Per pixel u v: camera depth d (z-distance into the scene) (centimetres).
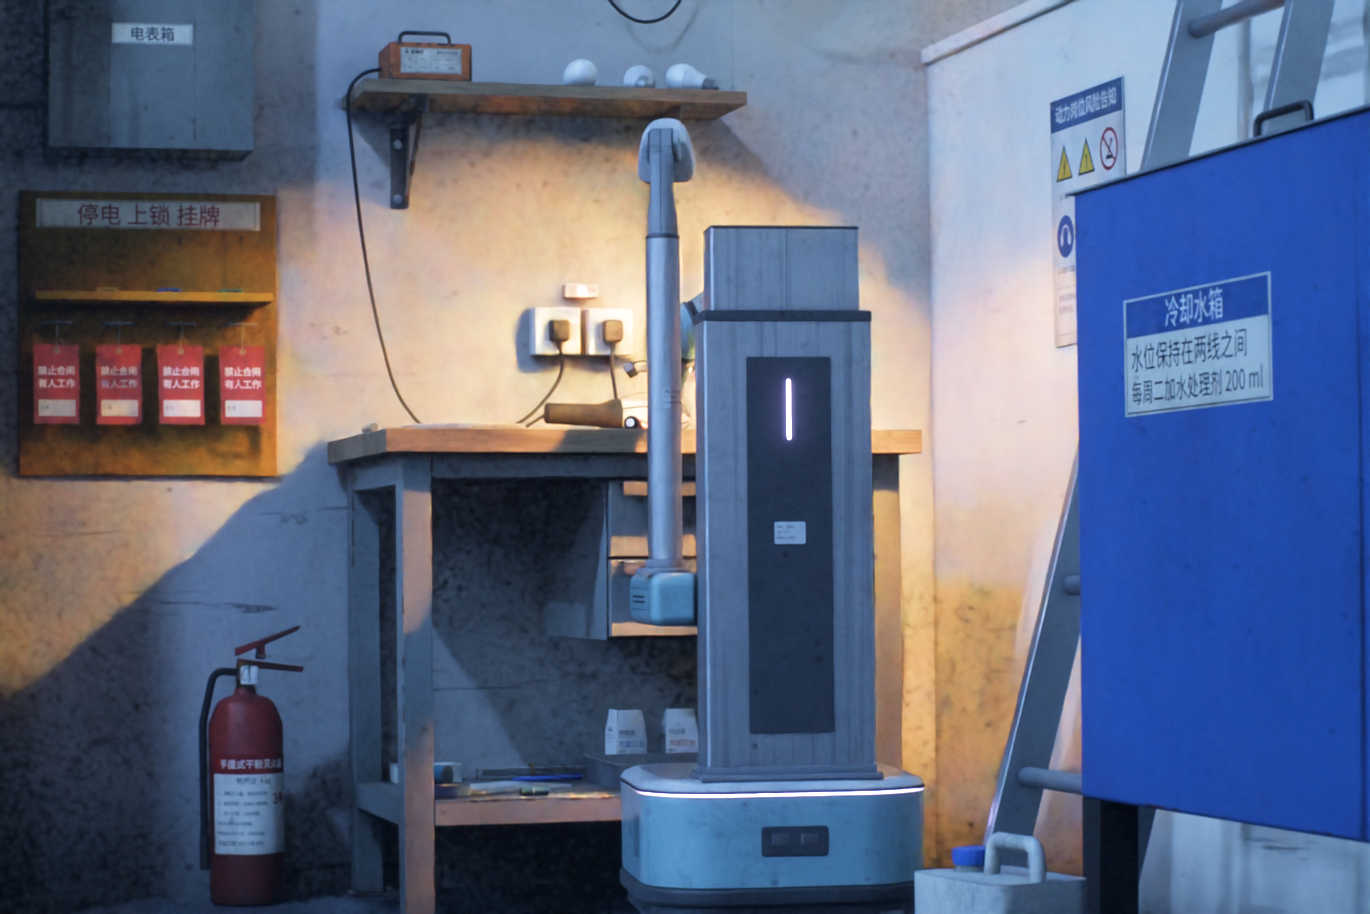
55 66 520.3
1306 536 300.8
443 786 500.2
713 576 448.4
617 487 503.6
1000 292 545.2
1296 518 302.8
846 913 447.6
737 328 450.2
